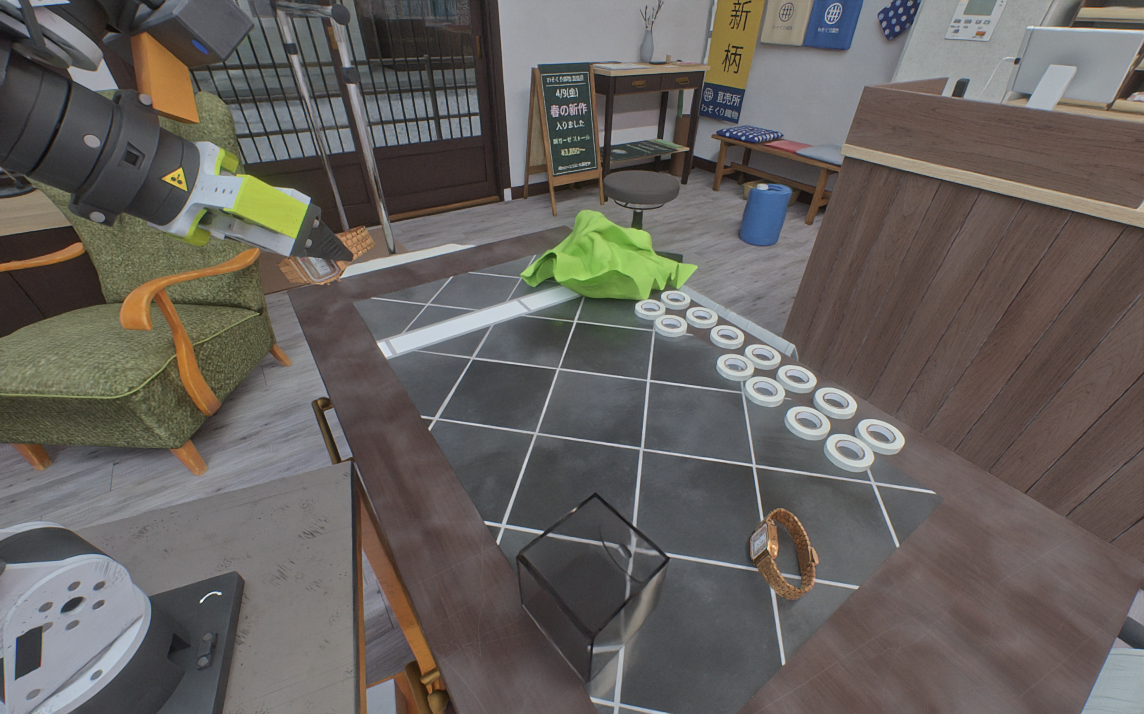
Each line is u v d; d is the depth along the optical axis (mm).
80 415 1293
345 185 2974
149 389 1292
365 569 1268
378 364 615
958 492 472
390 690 776
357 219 3109
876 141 1400
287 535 477
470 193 3504
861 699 328
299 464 1547
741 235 3100
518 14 3007
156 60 263
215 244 1622
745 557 410
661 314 717
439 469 480
